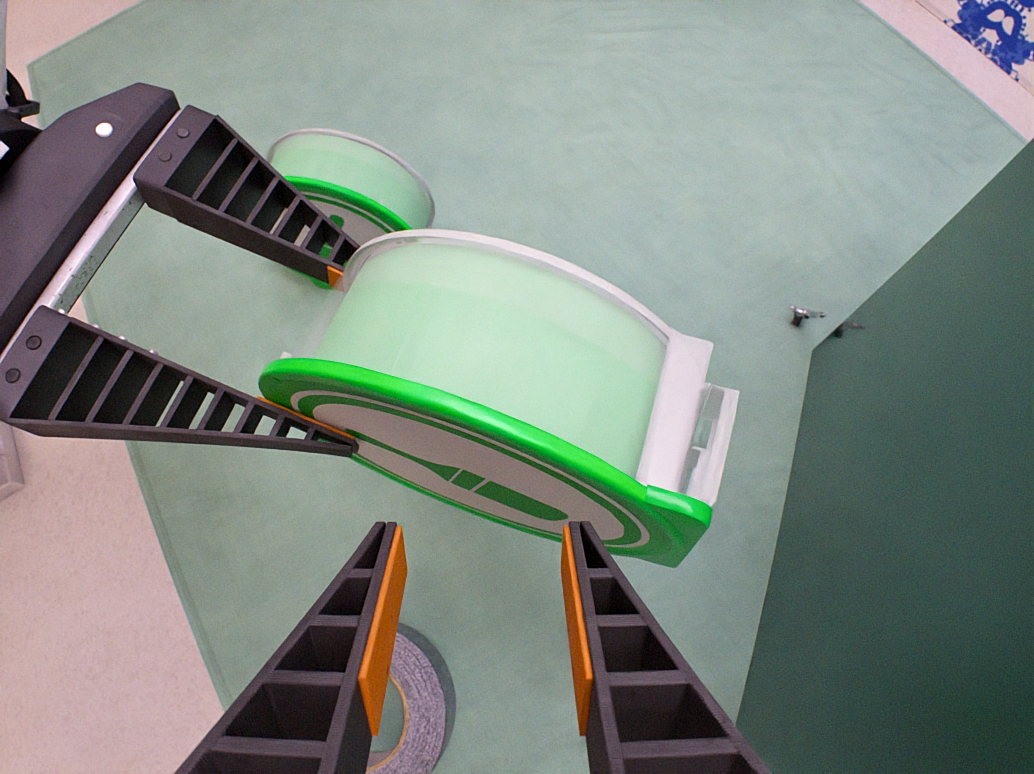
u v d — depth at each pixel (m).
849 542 0.282
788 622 0.323
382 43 0.581
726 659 0.361
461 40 0.574
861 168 0.488
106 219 0.183
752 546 0.385
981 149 0.489
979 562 0.183
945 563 0.201
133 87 0.190
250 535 0.410
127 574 0.405
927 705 0.184
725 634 0.366
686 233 0.475
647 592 0.379
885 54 0.536
